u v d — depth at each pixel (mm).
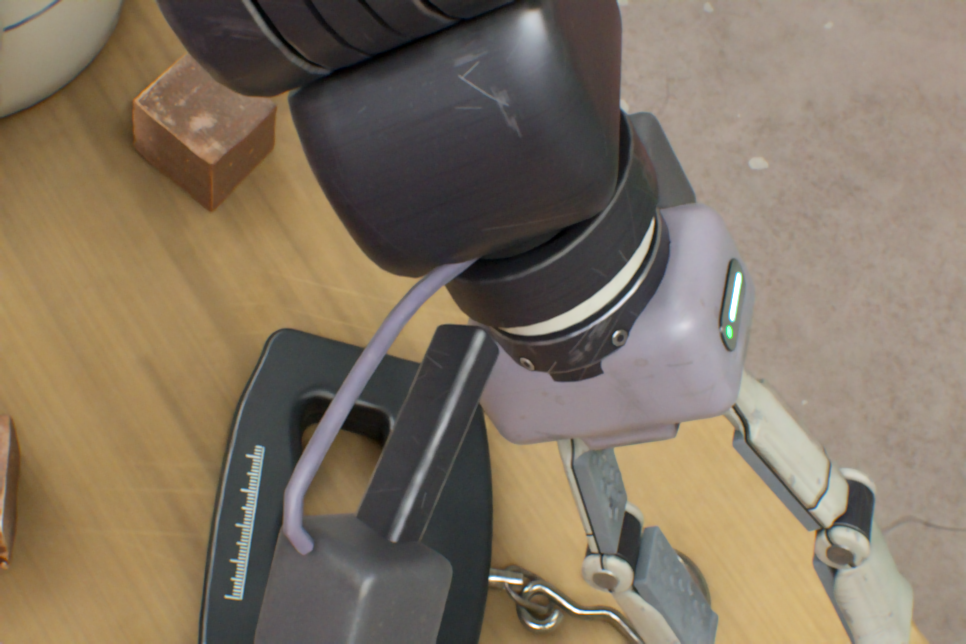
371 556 344
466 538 584
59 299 624
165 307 627
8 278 625
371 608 340
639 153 380
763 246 1739
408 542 356
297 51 338
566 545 608
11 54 618
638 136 387
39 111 652
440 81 347
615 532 453
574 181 351
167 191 645
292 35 331
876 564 440
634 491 618
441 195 355
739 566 611
